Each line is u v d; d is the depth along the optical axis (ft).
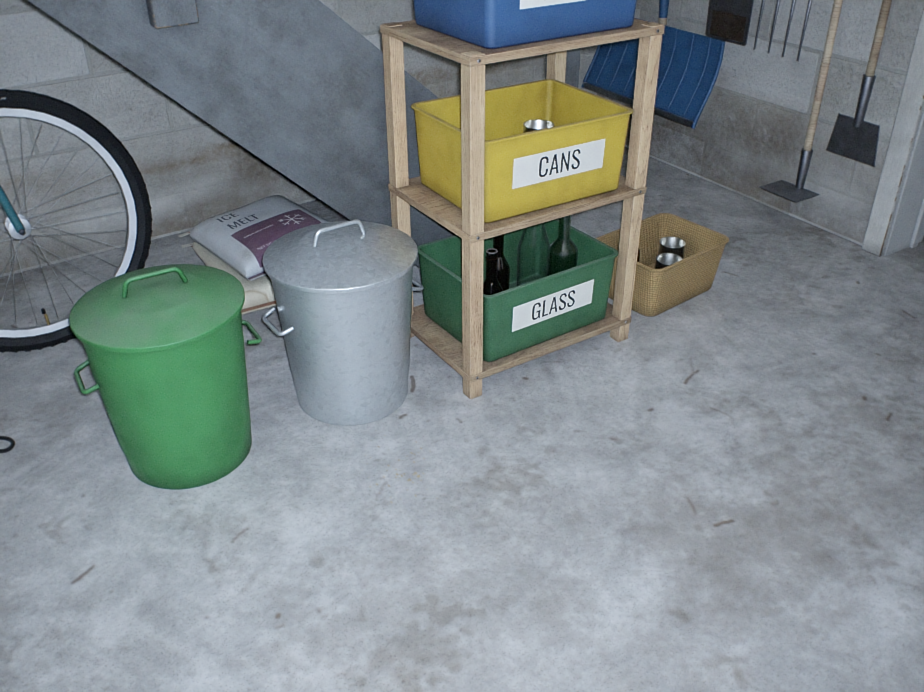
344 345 5.943
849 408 6.513
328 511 5.621
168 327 5.161
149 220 7.493
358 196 6.822
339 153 6.555
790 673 4.523
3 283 8.387
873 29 8.081
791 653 4.631
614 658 4.624
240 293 5.583
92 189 8.603
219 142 9.105
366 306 5.806
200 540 5.404
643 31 5.911
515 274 7.763
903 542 5.318
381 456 6.093
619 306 7.182
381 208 6.992
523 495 5.734
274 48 5.908
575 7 5.598
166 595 5.024
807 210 9.348
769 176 9.646
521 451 6.125
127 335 5.108
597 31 5.802
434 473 5.932
